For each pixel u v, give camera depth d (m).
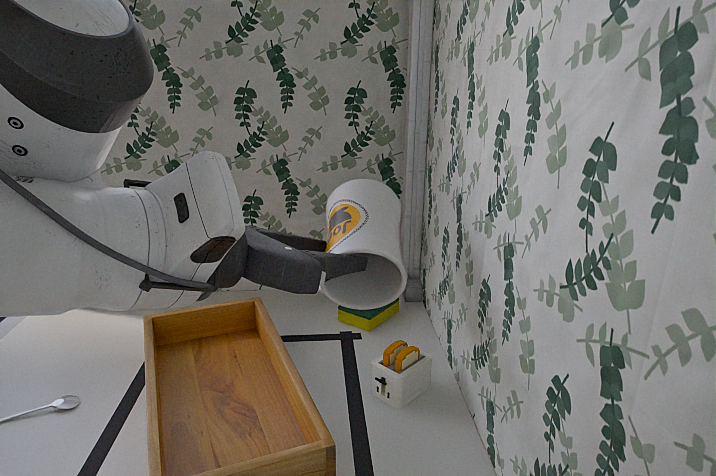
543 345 0.366
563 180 0.331
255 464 0.413
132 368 0.628
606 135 0.281
